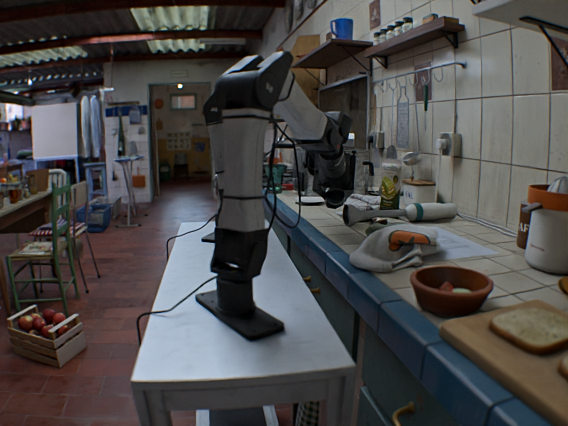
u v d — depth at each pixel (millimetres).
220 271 673
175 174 10103
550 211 710
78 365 1887
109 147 6634
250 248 659
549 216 719
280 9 4094
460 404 415
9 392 1552
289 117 768
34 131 6773
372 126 2058
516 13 592
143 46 5940
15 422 1358
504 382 386
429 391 487
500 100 1099
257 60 696
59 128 6881
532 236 768
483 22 1118
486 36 1117
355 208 1178
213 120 1136
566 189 715
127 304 2709
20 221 3160
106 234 4671
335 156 896
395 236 843
